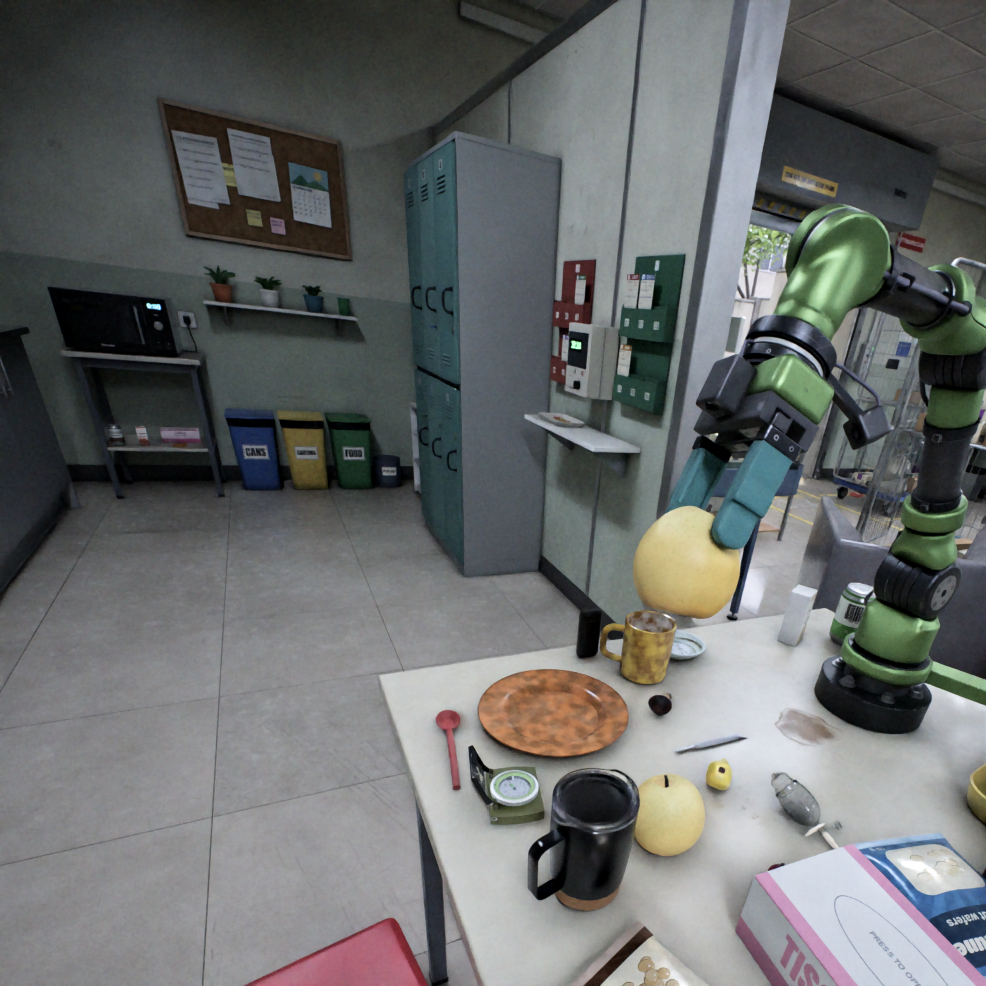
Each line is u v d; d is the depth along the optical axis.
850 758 0.817
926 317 0.529
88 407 3.260
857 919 0.487
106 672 2.013
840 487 6.359
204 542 3.088
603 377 2.230
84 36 2.897
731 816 0.690
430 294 2.741
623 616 2.503
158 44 3.015
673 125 1.752
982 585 1.804
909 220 5.200
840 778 0.775
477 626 2.609
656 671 0.914
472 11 3.466
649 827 0.594
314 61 3.298
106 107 3.038
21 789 1.535
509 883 0.574
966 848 0.687
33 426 2.855
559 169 2.372
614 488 2.400
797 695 0.950
